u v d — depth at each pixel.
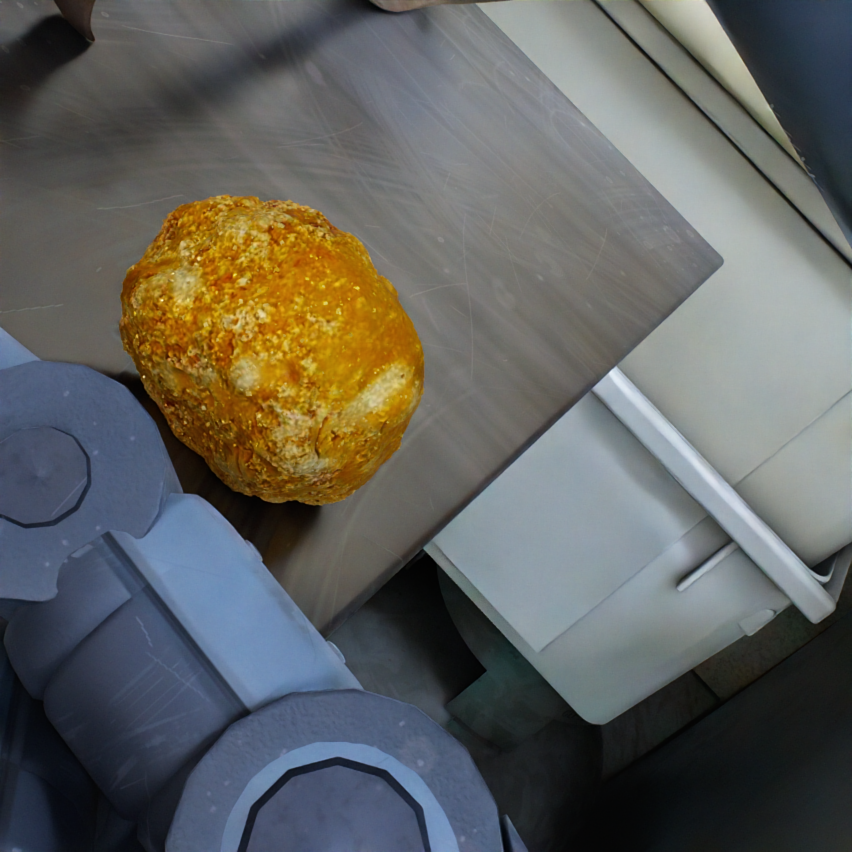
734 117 0.850
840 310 0.871
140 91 0.365
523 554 1.035
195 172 0.356
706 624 0.989
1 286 0.276
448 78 0.527
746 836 1.008
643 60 0.873
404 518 0.315
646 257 0.540
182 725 0.090
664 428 0.938
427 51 0.532
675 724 1.424
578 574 1.020
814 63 0.263
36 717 0.101
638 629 1.017
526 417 0.386
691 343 0.925
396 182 0.433
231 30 0.428
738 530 0.937
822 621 1.327
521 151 0.526
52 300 0.284
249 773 0.088
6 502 0.094
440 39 0.551
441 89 0.514
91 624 0.093
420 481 0.330
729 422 0.933
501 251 0.451
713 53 0.830
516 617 1.059
